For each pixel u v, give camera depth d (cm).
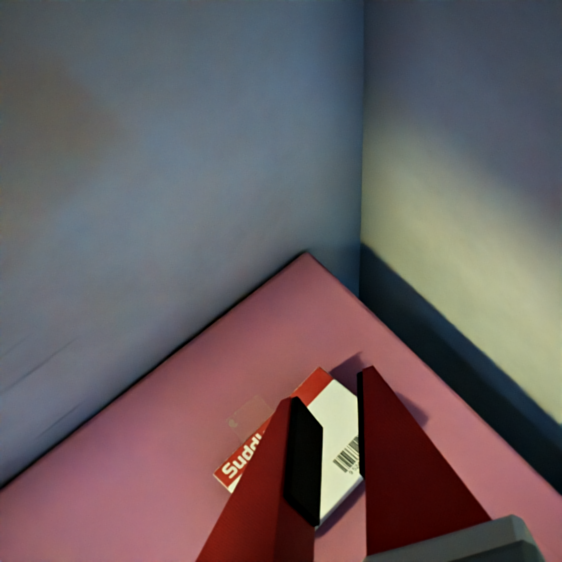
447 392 41.6
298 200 42.6
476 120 31.3
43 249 28.9
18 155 24.1
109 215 30.6
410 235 46.3
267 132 34.8
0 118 22.3
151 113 27.8
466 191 36.4
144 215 32.5
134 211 31.7
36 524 39.5
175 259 37.4
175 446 41.5
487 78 28.5
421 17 29.4
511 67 26.7
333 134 39.7
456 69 29.9
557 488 53.3
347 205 48.3
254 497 13.6
